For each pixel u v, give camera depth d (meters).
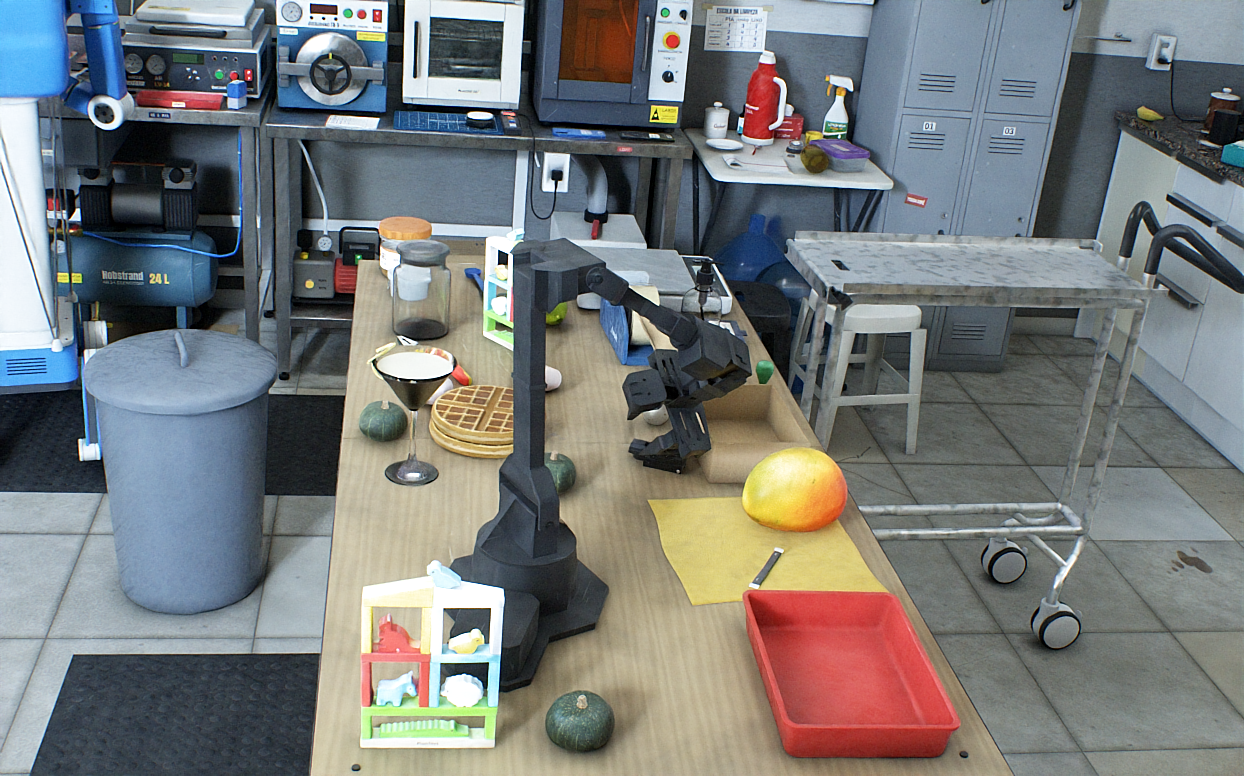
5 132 3.385
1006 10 4.416
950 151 4.590
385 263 2.704
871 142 4.741
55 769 2.670
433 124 4.151
